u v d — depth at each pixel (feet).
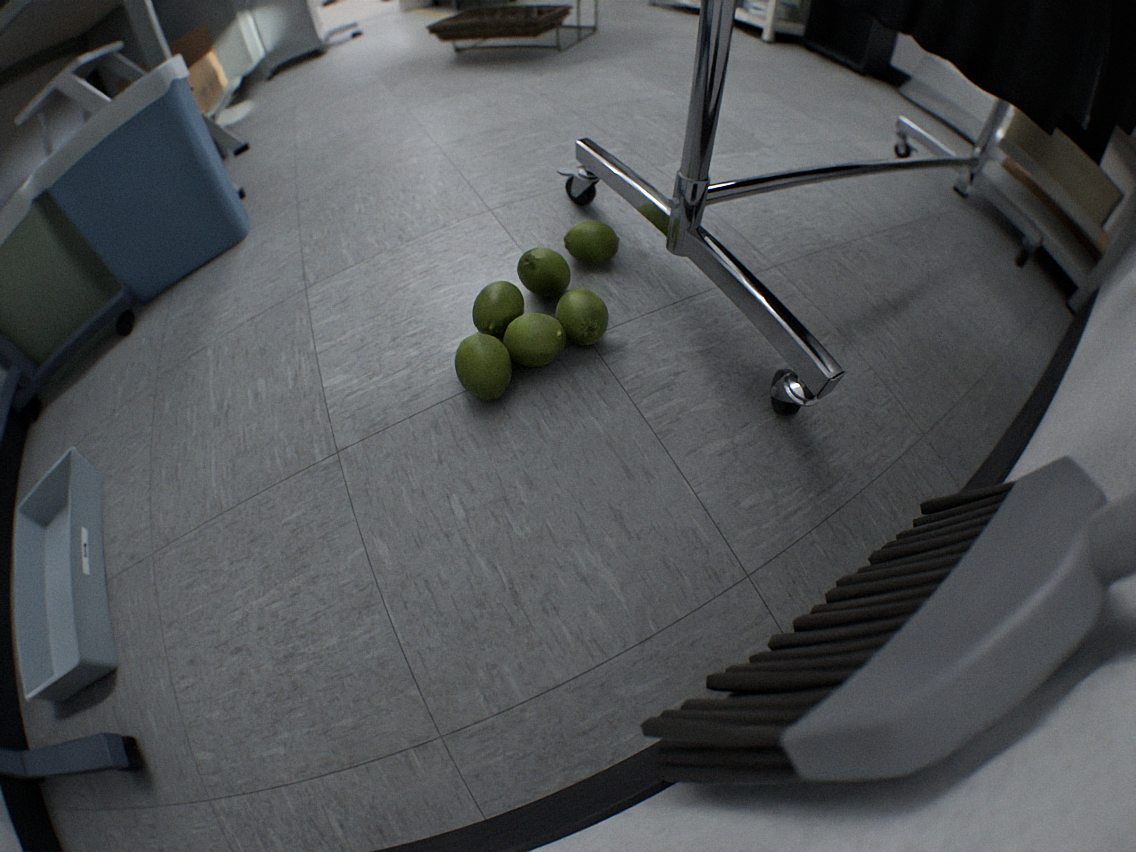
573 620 1.232
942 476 1.366
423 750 1.055
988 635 0.248
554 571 1.301
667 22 4.701
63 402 1.776
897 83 3.972
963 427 1.459
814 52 4.435
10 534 1.294
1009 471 1.005
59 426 1.682
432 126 2.754
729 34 0.829
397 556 1.332
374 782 0.999
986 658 0.238
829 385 1.170
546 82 3.118
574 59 3.493
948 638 0.306
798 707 0.436
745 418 1.514
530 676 1.160
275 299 1.931
